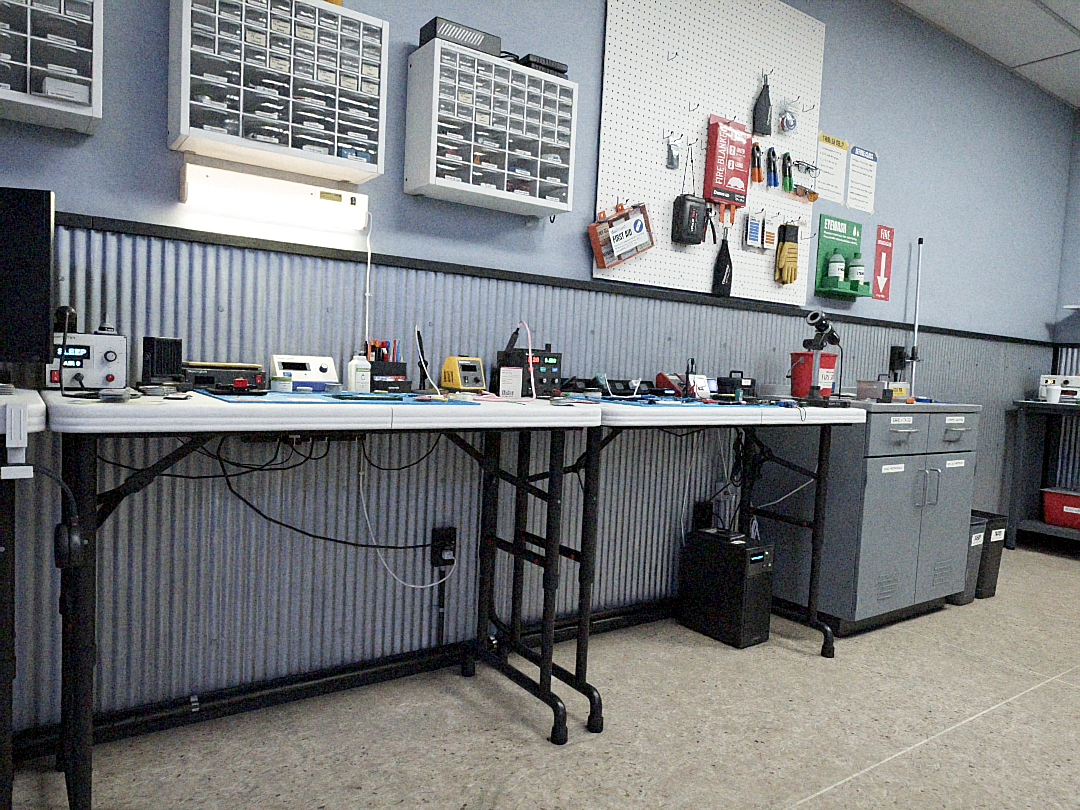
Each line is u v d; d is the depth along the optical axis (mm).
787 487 3008
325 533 2143
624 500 2805
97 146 1763
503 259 2433
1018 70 4275
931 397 4029
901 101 3674
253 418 1393
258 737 1912
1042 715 2263
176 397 1458
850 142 3462
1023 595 3548
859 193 3534
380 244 2186
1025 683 2500
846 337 3535
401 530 2279
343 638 2202
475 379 2200
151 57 1812
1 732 1306
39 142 1698
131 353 1823
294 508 2088
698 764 1886
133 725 1853
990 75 4156
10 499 1287
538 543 2233
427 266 2241
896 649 2756
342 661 2205
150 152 1827
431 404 1685
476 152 2232
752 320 3134
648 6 2672
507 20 2369
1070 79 4365
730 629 2704
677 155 2790
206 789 1677
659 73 2727
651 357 2823
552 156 2330
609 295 2677
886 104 3603
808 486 2929
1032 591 3625
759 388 3116
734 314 3072
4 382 1609
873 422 2733
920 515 2982
